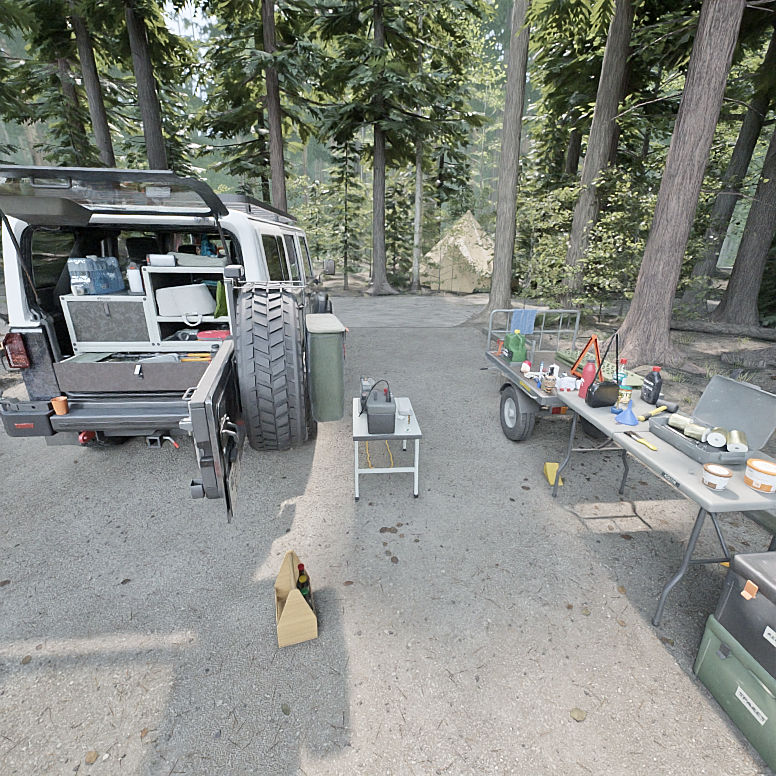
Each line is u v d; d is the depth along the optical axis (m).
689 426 1.907
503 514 2.547
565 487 2.847
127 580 1.996
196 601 1.891
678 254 5.330
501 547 2.268
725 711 1.481
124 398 2.522
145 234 3.492
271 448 1.750
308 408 3.025
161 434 2.535
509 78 7.635
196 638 1.715
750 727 1.384
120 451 3.212
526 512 2.571
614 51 7.305
